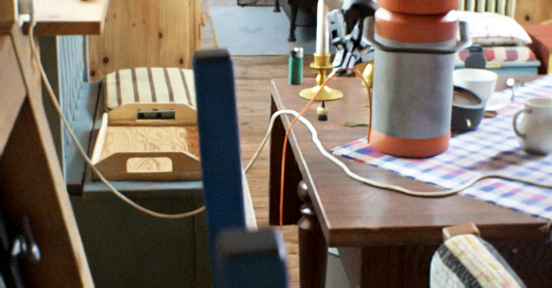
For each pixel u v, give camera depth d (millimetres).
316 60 2110
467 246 1278
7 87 882
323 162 1766
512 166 1759
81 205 2460
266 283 384
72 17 1976
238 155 665
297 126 1947
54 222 1005
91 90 3212
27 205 997
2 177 986
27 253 946
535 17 5125
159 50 3393
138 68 3281
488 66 3979
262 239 390
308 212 2262
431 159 1786
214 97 651
